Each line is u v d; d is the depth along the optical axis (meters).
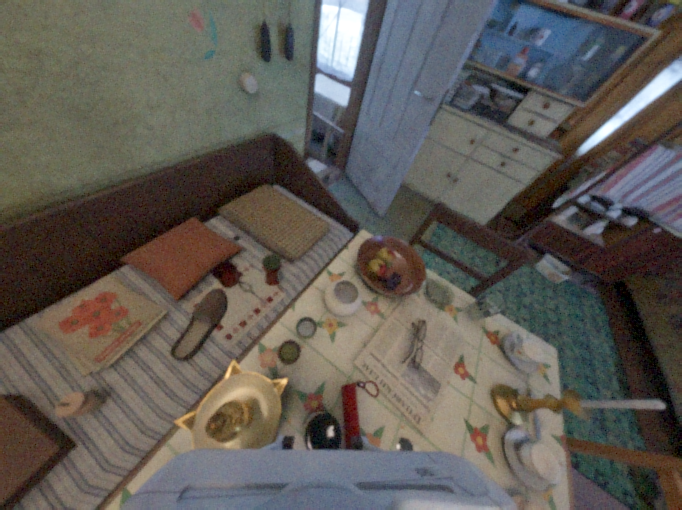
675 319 1.500
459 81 1.676
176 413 0.630
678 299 1.558
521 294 1.813
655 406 0.312
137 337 0.680
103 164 0.684
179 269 0.785
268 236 1.026
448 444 0.451
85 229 0.701
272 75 0.993
